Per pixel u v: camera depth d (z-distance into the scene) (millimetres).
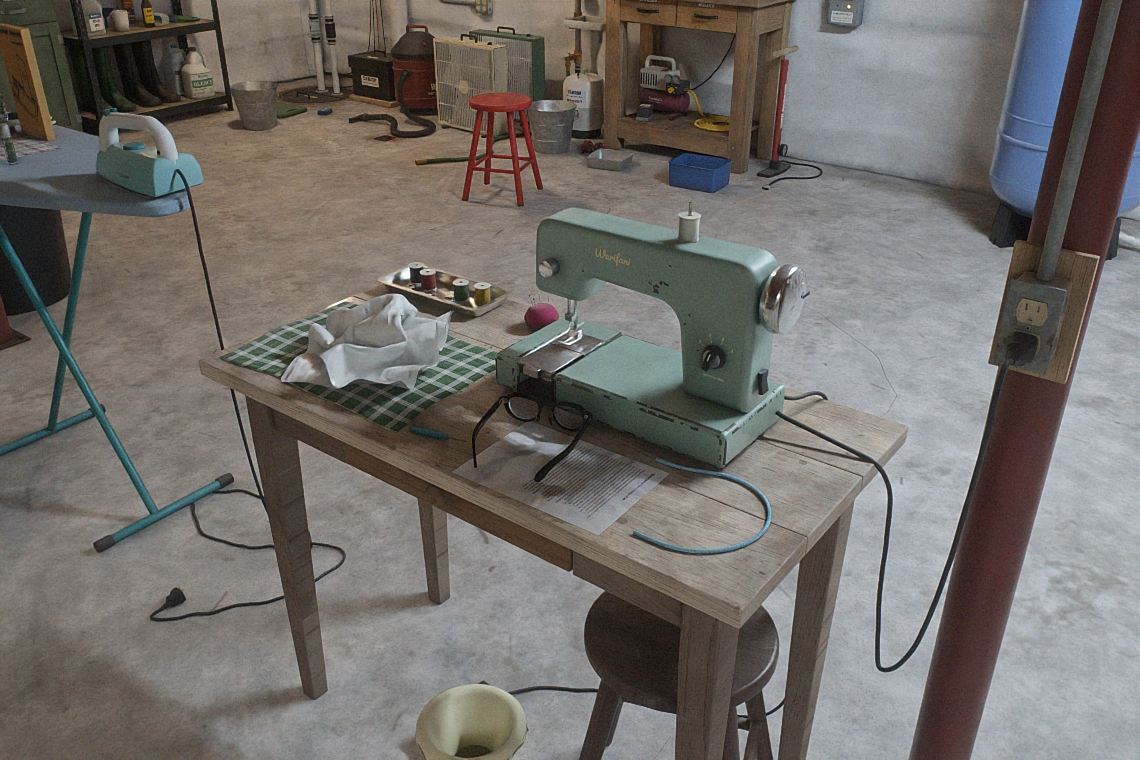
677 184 4945
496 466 1343
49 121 2335
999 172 4079
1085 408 2991
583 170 5220
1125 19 1029
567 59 5836
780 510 1253
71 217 4568
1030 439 1263
